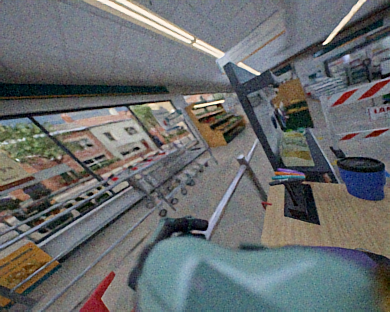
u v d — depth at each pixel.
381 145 1.296
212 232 0.299
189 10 1.547
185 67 2.941
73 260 1.431
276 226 0.378
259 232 0.928
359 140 1.517
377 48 4.807
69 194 6.678
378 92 1.040
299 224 0.358
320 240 0.306
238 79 0.534
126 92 2.599
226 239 0.972
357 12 3.809
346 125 2.020
